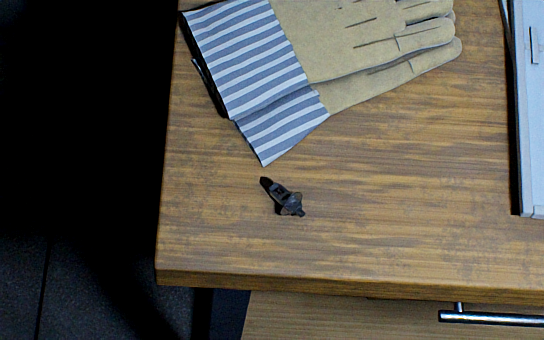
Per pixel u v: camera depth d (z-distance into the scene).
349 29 0.819
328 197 0.771
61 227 1.690
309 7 0.824
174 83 0.806
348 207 0.769
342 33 0.816
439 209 0.776
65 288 1.640
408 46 0.818
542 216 0.757
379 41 0.817
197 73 0.813
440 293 0.766
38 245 1.671
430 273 0.749
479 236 0.768
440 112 0.818
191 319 1.636
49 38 1.867
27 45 1.855
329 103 0.809
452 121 0.815
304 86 0.809
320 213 0.764
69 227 1.692
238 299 0.926
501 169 0.798
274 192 0.757
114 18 1.823
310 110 0.800
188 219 0.751
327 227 0.759
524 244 0.769
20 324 1.605
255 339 1.427
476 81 0.836
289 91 0.793
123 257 1.676
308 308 1.457
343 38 0.815
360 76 0.820
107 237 1.690
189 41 0.827
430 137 0.806
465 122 0.816
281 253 0.745
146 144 1.781
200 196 0.761
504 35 0.862
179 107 0.796
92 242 1.683
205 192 0.763
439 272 0.751
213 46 0.797
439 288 0.754
